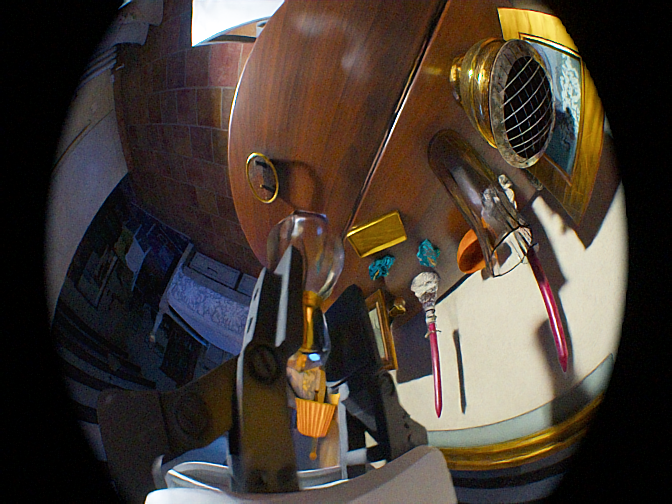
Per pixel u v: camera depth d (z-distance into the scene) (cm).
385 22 12.9
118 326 202.0
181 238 171.9
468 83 10.4
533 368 15.7
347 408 6.3
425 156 25.6
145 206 137.3
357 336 7.1
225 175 111.4
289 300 5.1
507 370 23.1
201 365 228.3
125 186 109.7
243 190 34.9
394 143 25.4
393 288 52.9
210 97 70.3
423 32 12.4
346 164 29.3
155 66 37.6
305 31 14.9
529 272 23.7
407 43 14.3
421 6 9.6
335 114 23.6
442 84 16.9
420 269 45.4
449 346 46.6
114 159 56.1
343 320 8.3
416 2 9.3
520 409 14.6
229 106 76.8
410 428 5.5
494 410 21.8
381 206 34.1
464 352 39.7
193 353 335.1
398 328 80.2
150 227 166.4
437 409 28.1
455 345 44.2
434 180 28.2
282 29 14.4
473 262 36.0
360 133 25.2
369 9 11.9
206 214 140.2
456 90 15.9
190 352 333.8
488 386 27.0
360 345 6.7
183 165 102.8
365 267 47.5
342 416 6.2
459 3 6.6
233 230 151.6
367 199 33.5
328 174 31.0
